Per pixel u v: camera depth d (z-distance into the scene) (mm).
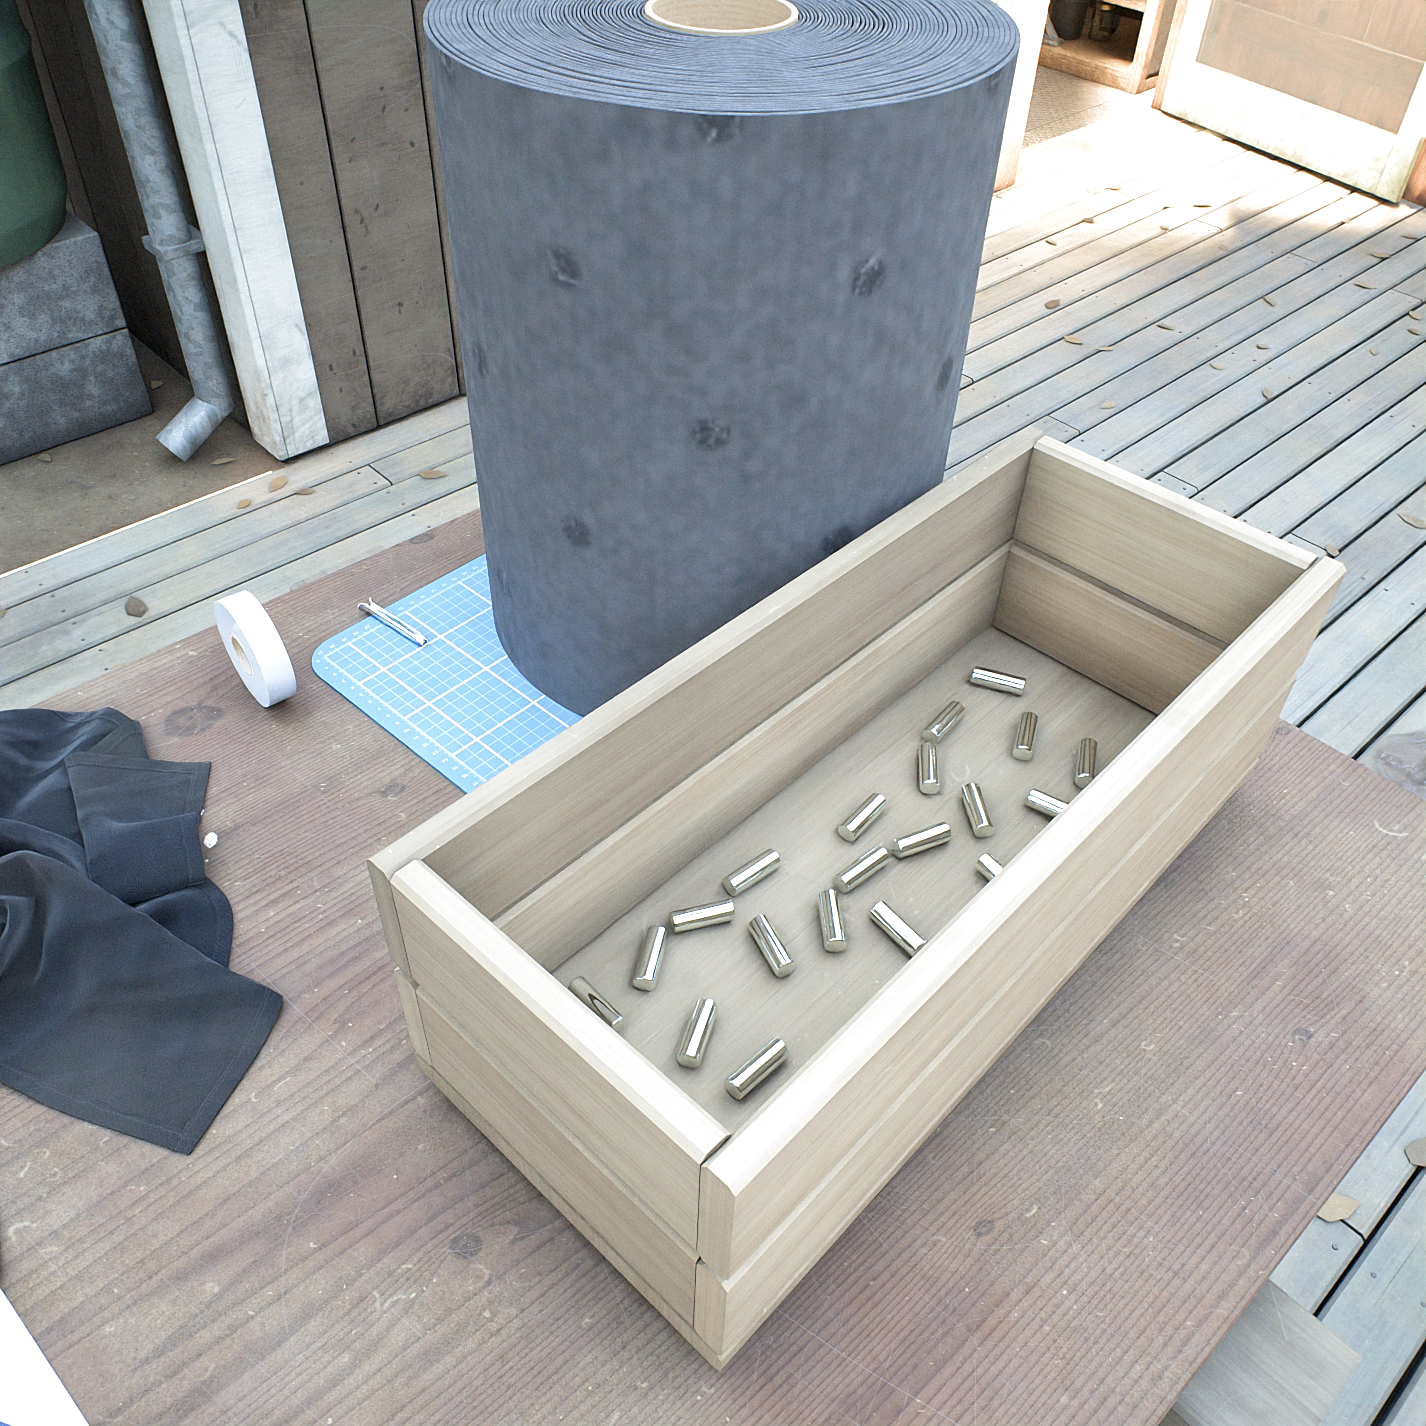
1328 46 3596
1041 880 528
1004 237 3371
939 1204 610
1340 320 3065
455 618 920
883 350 670
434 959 529
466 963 502
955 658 858
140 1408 535
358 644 896
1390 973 717
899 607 754
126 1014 665
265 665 804
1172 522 739
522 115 591
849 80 598
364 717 845
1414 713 2035
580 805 599
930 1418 540
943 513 735
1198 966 716
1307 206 3592
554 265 634
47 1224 591
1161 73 4088
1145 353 2912
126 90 2024
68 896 667
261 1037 663
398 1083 649
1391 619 2212
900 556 721
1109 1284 584
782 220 597
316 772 807
